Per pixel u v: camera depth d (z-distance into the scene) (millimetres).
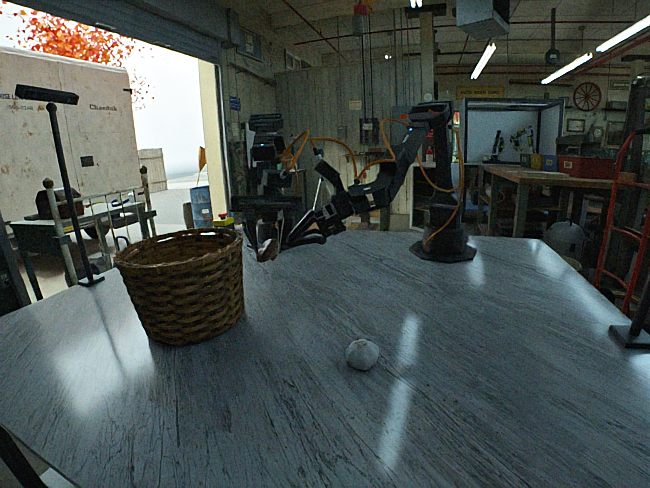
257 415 362
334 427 341
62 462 273
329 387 410
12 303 1601
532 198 2532
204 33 2960
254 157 617
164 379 422
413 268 814
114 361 457
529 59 6457
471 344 477
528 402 343
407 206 4744
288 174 528
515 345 460
